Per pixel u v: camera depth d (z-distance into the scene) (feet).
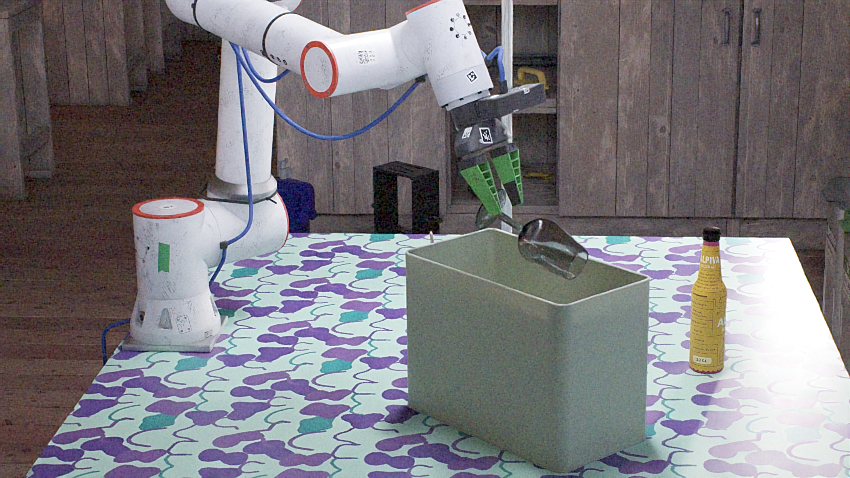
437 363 7.881
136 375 8.572
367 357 8.773
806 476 7.322
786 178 18.618
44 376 15.554
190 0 8.135
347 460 7.546
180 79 28.628
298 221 16.766
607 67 18.411
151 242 8.776
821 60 18.205
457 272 7.633
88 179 22.340
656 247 10.541
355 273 10.121
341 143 18.901
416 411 8.074
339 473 7.415
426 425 7.911
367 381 8.451
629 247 10.549
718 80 18.356
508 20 10.263
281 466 7.494
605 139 18.649
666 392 8.261
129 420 8.015
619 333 7.424
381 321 9.300
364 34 7.564
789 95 18.344
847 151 18.475
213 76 28.834
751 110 18.427
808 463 7.450
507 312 7.421
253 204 9.019
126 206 21.056
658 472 7.382
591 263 7.797
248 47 7.891
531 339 7.333
